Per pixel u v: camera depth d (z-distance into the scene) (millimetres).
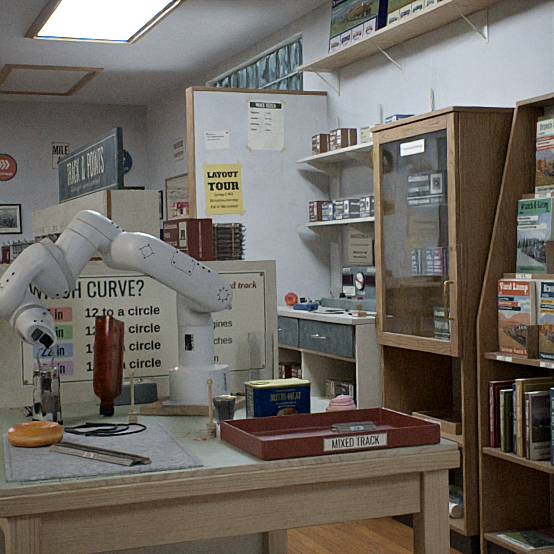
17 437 1894
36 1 5858
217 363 2648
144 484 1665
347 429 1998
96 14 6191
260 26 6634
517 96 4285
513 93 4310
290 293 5853
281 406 2073
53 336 2066
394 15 5059
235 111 5859
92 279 2528
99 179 2935
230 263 2657
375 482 1849
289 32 6563
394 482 1862
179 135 8960
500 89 4398
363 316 4707
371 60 5511
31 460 1785
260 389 2058
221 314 2649
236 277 2662
